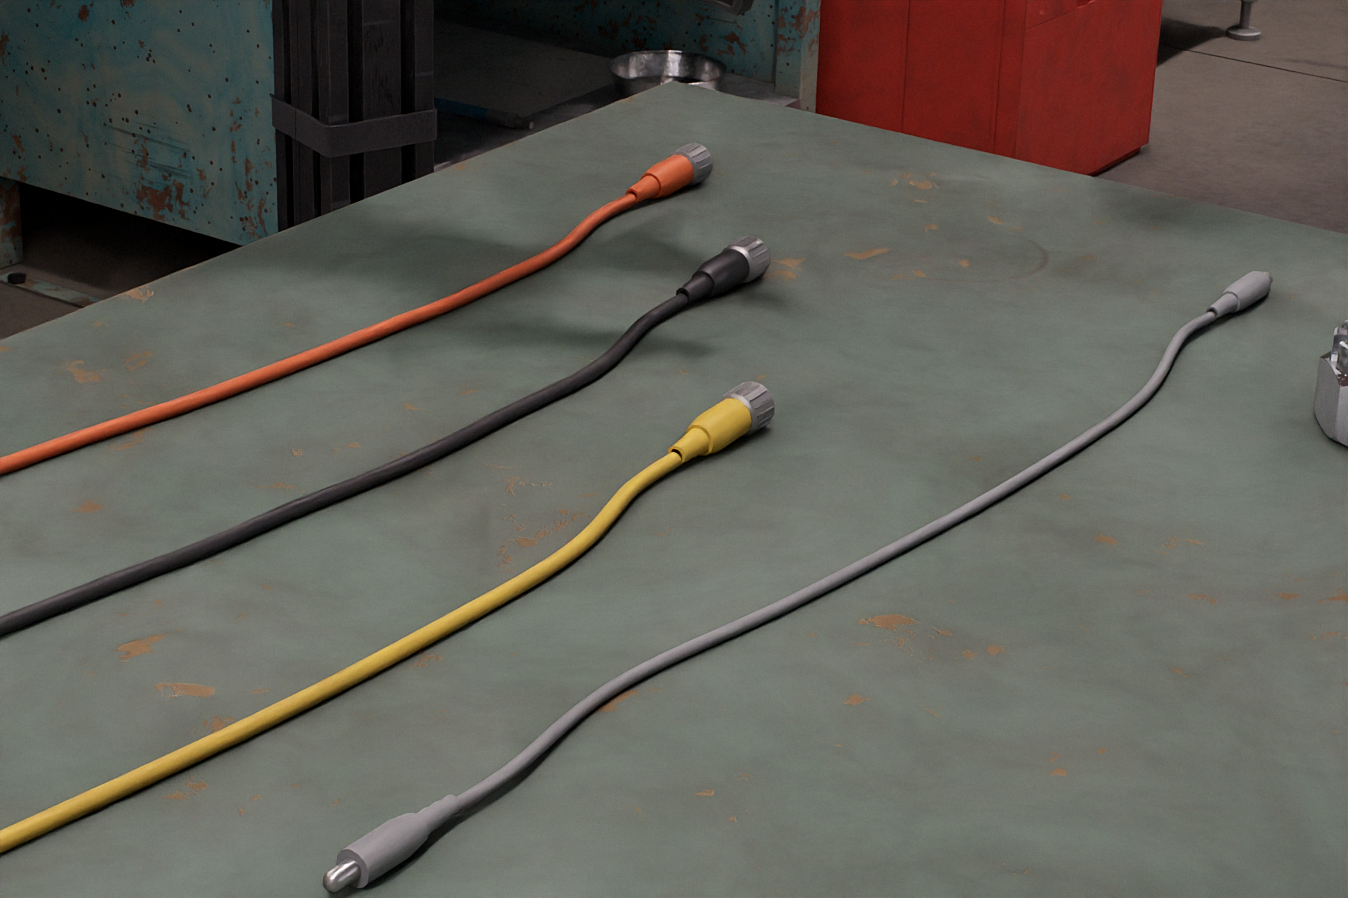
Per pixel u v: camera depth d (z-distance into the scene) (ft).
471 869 2.404
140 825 2.451
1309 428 3.293
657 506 3.054
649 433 3.227
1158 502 3.100
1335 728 2.663
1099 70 12.810
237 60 10.537
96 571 2.880
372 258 3.704
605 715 2.646
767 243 3.797
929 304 3.612
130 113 10.934
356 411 3.259
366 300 3.570
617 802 2.508
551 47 12.995
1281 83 14.508
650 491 3.088
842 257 3.757
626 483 3.065
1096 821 2.502
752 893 2.383
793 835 2.467
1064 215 3.931
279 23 4.973
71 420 3.213
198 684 2.676
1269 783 2.569
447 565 2.914
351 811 2.482
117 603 2.818
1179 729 2.653
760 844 2.452
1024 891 2.398
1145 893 2.400
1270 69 14.727
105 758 2.550
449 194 3.936
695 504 3.062
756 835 2.465
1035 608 2.865
